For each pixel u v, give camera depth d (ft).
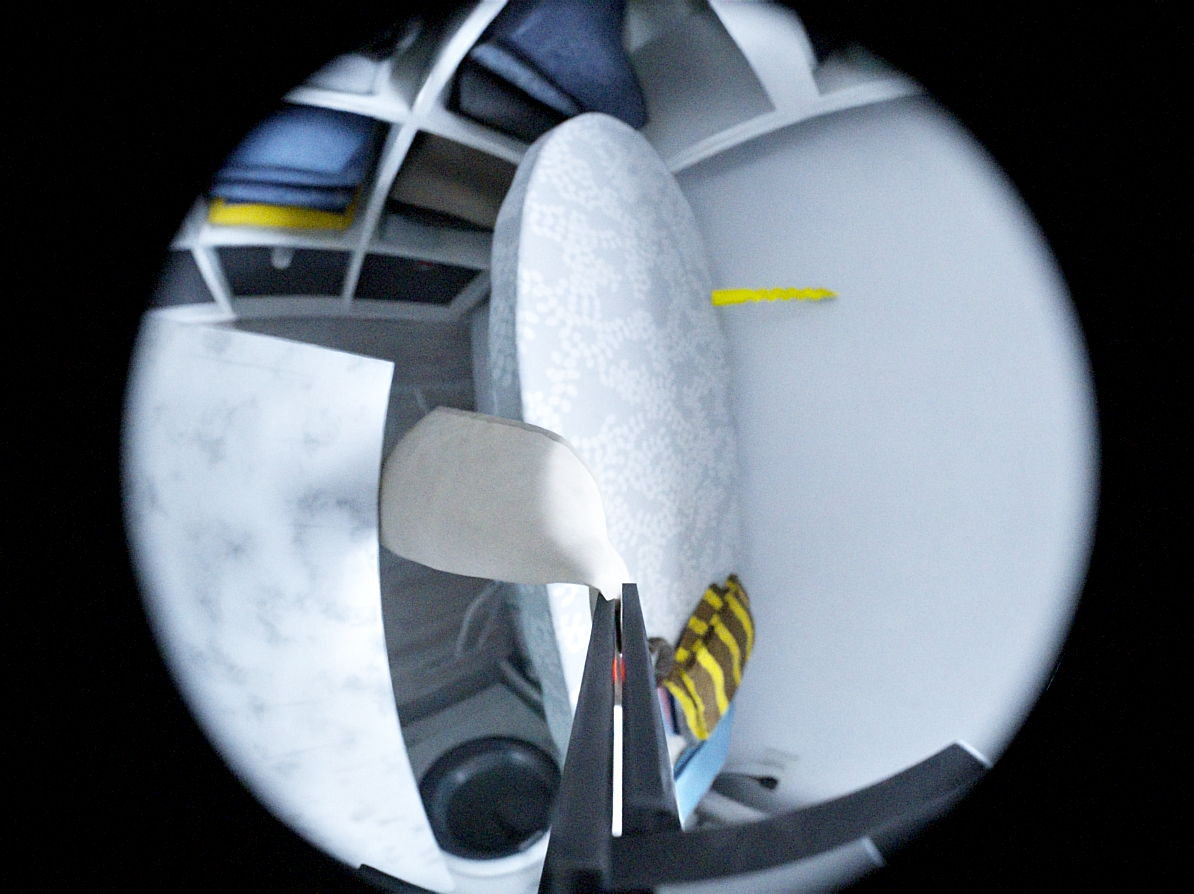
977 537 0.861
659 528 0.998
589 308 0.774
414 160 1.229
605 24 0.616
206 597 0.247
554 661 0.736
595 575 0.276
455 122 0.880
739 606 1.246
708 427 1.258
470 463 0.417
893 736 1.060
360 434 0.466
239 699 0.247
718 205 1.429
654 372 0.980
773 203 1.238
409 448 0.517
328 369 0.418
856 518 1.256
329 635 0.398
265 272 1.416
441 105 0.811
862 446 1.209
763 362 1.468
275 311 1.791
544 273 0.664
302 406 0.389
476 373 3.429
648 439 0.954
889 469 1.134
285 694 0.314
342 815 0.305
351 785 0.347
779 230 1.261
